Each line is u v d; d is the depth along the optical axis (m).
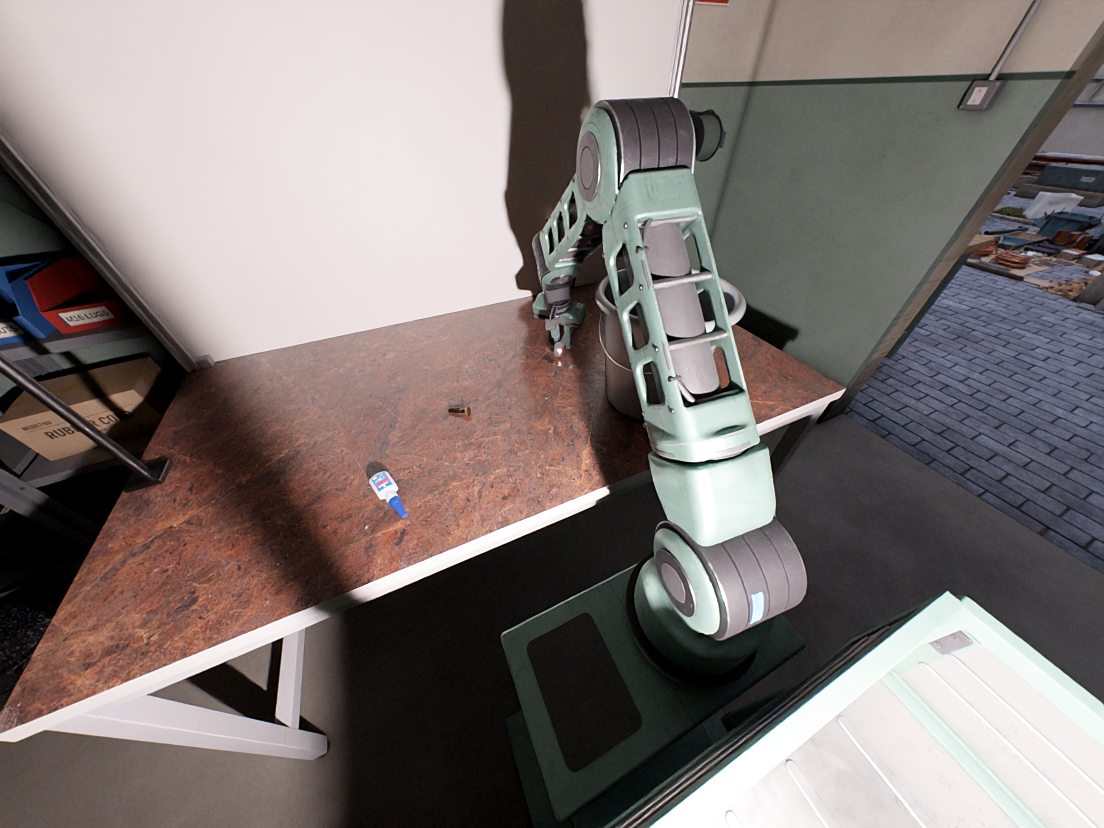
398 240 1.025
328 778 0.953
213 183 0.804
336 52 0.760
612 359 0.739
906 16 1.198
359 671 1.129
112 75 0.664
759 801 0.350
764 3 1.507
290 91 0.767
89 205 0.749
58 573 1.140
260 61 0.726
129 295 0.843
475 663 1.140
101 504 1.327
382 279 1.071
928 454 1.749
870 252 1.482
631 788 0.781
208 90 0.721
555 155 1.058
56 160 0.697
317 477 0.706
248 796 0.932
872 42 1.289
